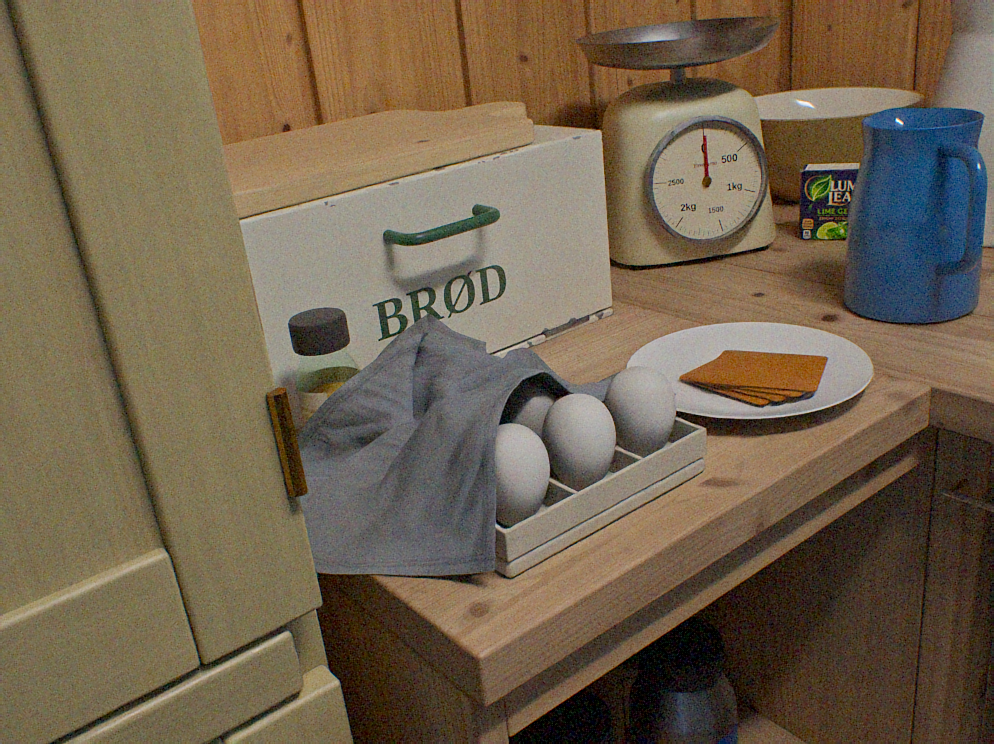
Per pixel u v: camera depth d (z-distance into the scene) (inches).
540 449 20.56
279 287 25.63
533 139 30.26
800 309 32.32
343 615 22.97
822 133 40.89
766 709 38.09
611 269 38.55
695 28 40.11
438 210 28.12
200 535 16.33
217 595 16.84
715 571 22.88
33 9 12.81
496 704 19.29
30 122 13.38
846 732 34.99
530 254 30.71
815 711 35.91
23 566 14.91
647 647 28.45
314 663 19.64
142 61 13.82
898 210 28.91
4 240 13.56
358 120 34.25
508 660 18.43
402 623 20.24
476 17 39.15
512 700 19.56
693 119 35.54
